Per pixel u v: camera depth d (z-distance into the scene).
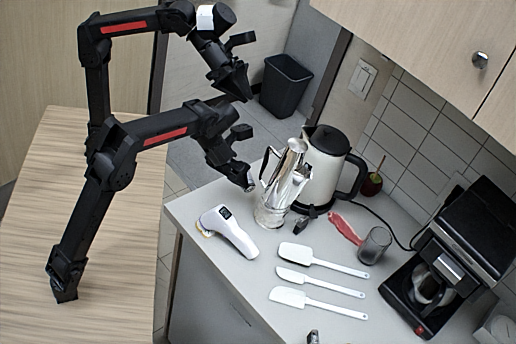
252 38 0.932
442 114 1.147
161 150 1.371
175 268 1.412
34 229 1.065
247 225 1.188
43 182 1.175
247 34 0.916
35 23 1.506
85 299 0.975
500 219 0.936
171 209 1.166
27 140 1.848
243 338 1.215
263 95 3.062
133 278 1.048
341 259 1.179
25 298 0.930
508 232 0.923
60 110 1.390
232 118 1.060
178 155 2.606
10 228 1.045
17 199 1.112
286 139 2.933
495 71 0.711
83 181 1.214
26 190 1.140
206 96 2.840
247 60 2.872
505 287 1.169
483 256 0.852
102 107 1.138
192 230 1.135
